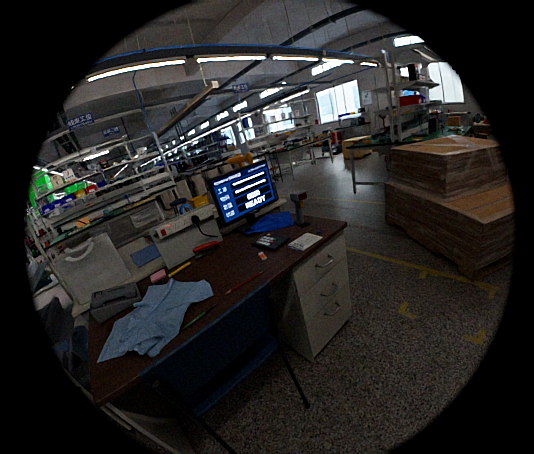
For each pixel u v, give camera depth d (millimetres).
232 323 639
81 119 3928
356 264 1939
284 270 851
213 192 1101
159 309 806
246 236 1230
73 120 3822
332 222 1115
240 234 1278
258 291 672
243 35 6023
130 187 3797
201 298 806
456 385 857
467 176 1524
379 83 7909
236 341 680
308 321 1067
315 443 852
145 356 611
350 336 1319
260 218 1380
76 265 926
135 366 582
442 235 1609
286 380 1171
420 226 1868
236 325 654
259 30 5927
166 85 6914
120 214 3208
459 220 1395
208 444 931
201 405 722
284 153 5340
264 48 3024
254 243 1087
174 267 1105
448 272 1537
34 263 1136
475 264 1323
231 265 979
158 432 711
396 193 2117
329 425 909
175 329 690
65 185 2956
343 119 9941
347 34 7516
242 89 6188
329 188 4193
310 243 976
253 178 1237
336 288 1098
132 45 4421
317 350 1187
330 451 803
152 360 592
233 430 981
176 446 756
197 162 14292
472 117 6045
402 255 1876
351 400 986
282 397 1088
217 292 823
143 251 1401
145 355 615
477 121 3371
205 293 830
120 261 1059
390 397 941
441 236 1624
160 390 501
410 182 1972
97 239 1047
